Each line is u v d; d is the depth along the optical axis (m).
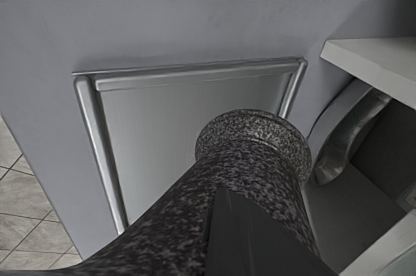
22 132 0.180
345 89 0.301
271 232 0.051
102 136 0.195
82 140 0.205
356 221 0.368
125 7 0.156
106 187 0.230
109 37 0.163
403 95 0.189
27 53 0.150
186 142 0.251
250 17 0.196
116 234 0.312
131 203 0.278
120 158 0.229
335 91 0.307
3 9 0.133
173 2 0.166
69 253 1.739
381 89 0.204
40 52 0.153
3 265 1.540
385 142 0.426
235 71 0.205
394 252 0.209
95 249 0.314
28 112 0.173
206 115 0.239
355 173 0.450
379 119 0.428
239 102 0.246
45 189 0.222
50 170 0.211
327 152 0.399
